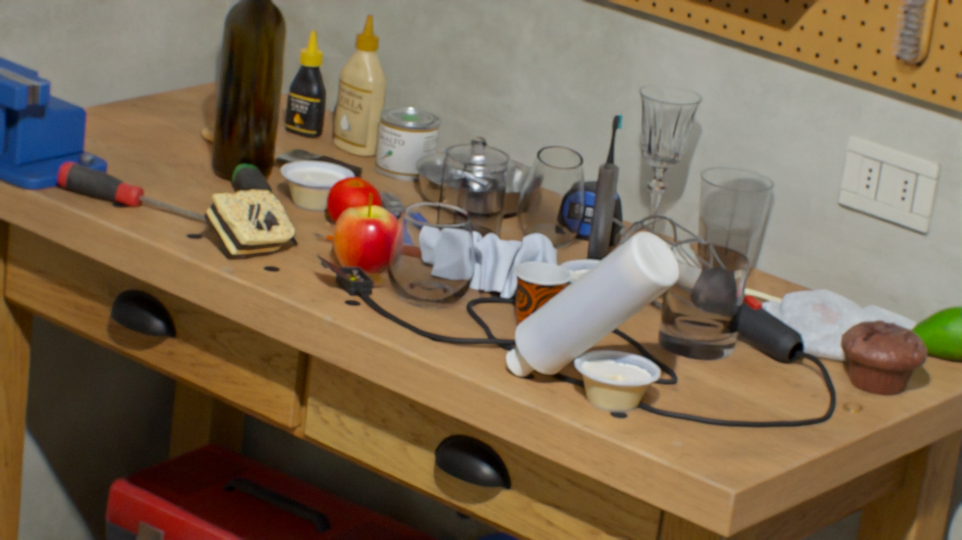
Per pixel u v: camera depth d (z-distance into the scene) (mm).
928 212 3074
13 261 3320
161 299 3168
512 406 2786
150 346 3195
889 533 3068
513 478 2880
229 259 3056
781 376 2925
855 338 2896
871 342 2887
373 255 3033
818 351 2977
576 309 2748
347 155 3454
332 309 2951
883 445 2843
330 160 3381
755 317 2973
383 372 2890
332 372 3017
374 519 3539
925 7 2986
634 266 2699
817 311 3044
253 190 3096
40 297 3301
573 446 2745
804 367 2958
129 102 3552
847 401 2881
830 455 2759
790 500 2722
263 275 3022
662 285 2705
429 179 3271
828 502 2916
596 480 2809
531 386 2815
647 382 2760
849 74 3088
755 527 2758
